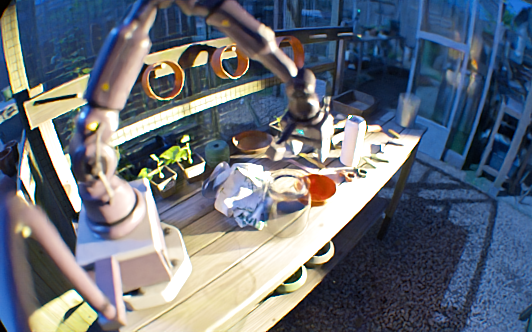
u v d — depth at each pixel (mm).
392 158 969
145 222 462
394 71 4906
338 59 1345
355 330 1173
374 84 4254
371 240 1653
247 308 584
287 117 541
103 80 331
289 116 534
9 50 363
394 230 1713
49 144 531
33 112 450
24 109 464
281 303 1034
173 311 490
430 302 1238
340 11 1216
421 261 1488
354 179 850
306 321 1224
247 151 957
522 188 2038
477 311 1121
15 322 58
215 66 744
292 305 1026
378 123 1206
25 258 627
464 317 1115
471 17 1564
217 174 828
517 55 3075
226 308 508
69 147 365
